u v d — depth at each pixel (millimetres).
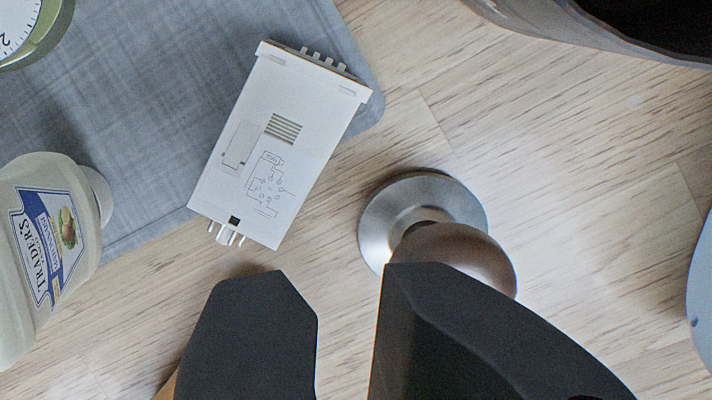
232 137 255
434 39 258
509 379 92
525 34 234
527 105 253
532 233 268
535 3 157
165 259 336
